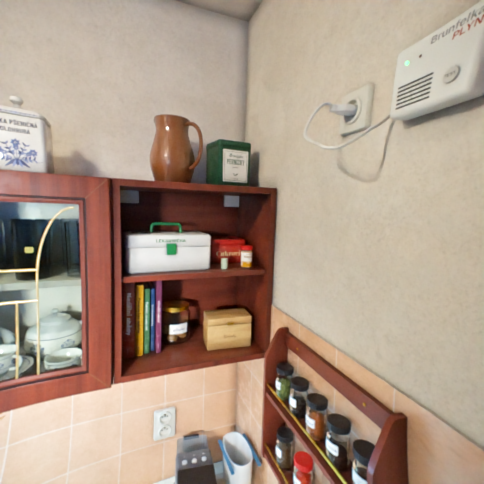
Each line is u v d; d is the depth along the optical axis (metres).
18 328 0.758
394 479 0.551
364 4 0.645
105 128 1.047
